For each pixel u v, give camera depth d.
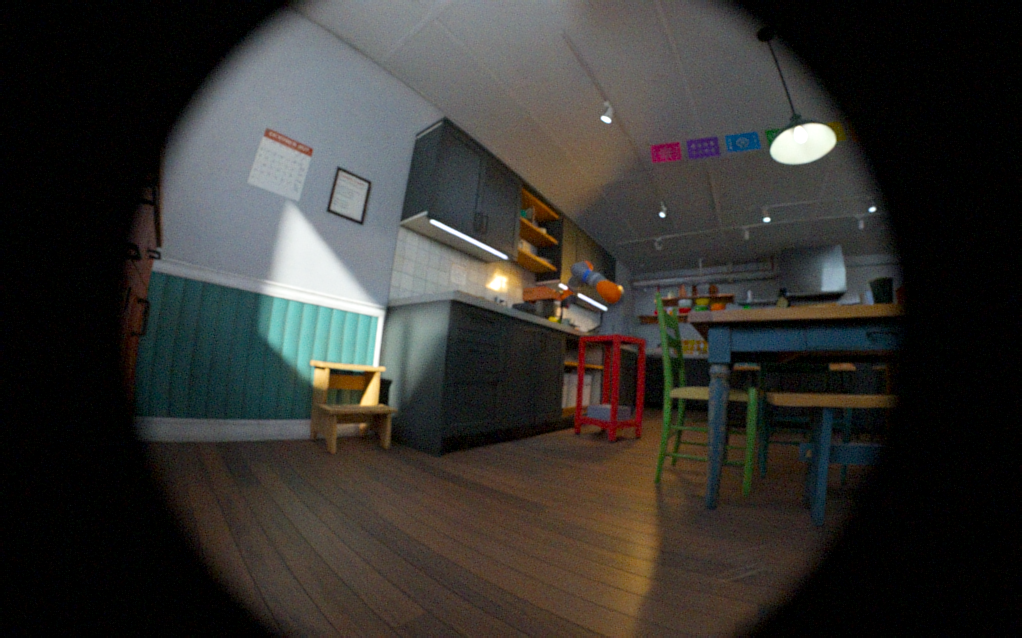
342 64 1.846
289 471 1.163
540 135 2.850
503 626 0.513
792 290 4.381
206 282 1.321
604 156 3.064
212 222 1.339
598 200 3.927
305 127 1.698
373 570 0.644
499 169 2.670
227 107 1.330
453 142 2.257
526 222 3.073
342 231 1.927
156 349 1.133
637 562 0.751
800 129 1.348
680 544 0.835
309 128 1.718
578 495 1.260
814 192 2.968
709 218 4.001
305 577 0.564
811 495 0.924
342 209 1.921
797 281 4.347
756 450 2.060
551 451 2.017
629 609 0.563
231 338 1.418
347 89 1.896
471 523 0.956
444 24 1.756
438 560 0.728
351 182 1.964
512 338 2.234
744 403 3.197
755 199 3.372
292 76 1.593
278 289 1.612
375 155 2.100
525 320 2.365
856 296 4.176
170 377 1.179
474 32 1.819
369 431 2.024
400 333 2.040
